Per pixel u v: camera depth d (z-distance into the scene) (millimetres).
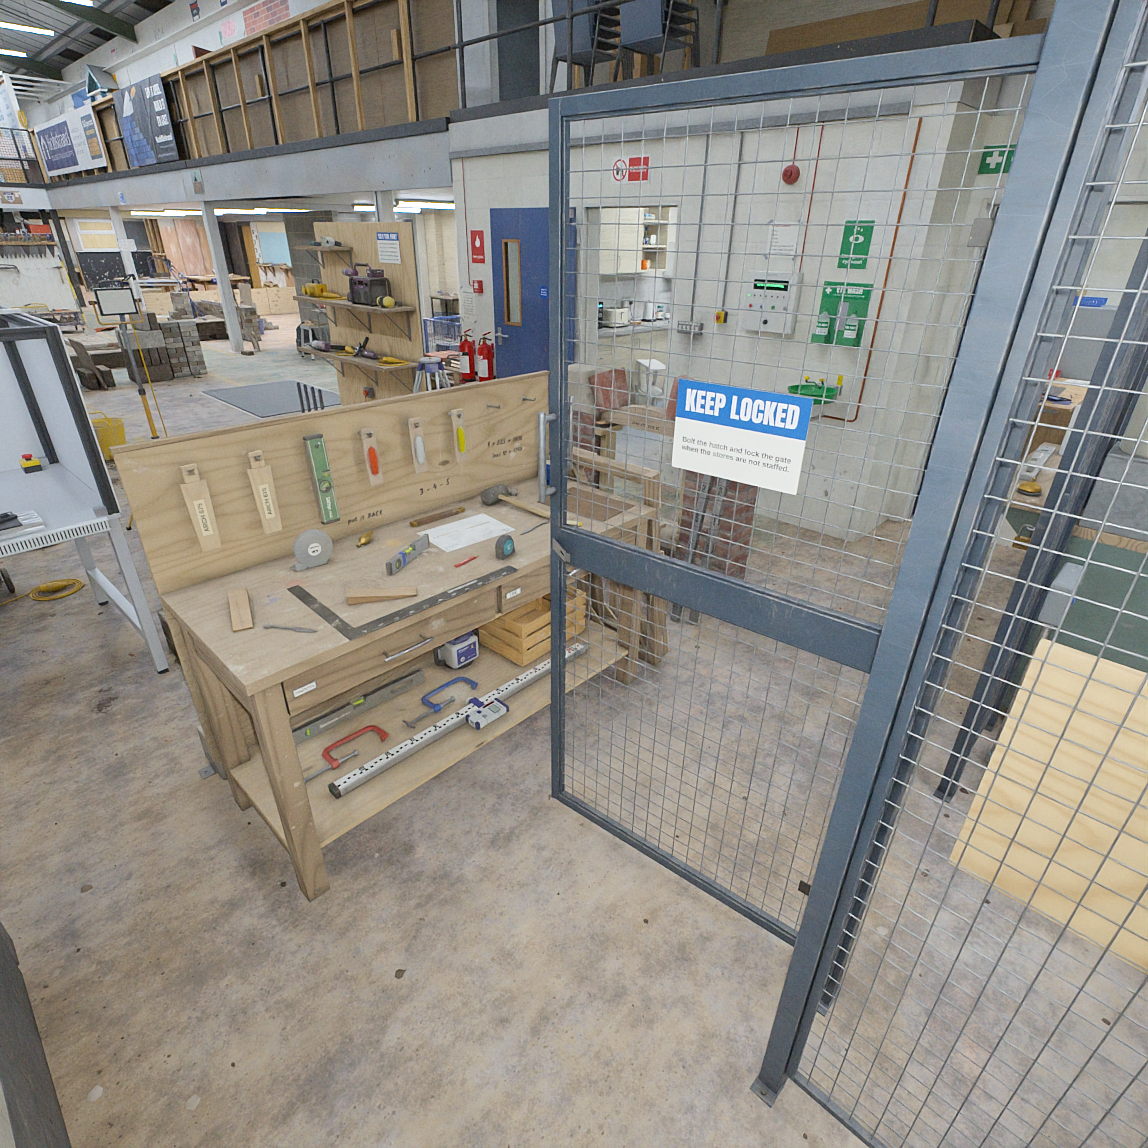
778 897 2044
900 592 951
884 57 1013
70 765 2510
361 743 2350
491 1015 1726
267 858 2149
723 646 3287
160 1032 1681
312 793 2139
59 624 3399
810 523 4591
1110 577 2345
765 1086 1584
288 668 1651
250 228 17819
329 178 7262
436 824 2280
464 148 5697
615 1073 1611
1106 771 873
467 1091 1573
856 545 4381
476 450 2657
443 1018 1719
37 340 2643
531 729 2722
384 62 6253
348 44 6528
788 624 1481
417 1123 1516
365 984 1794
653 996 1774
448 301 12834
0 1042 1302
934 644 958
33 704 2828
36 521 2494
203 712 2186
